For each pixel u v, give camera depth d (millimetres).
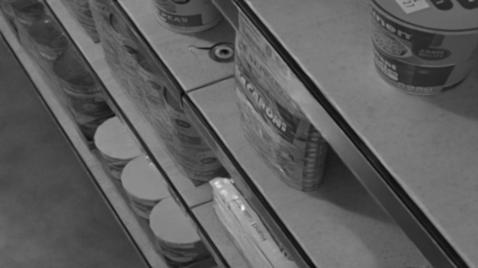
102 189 1750
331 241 933
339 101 628
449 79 604
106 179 1756
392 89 632
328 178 972
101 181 1754
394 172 597
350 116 621
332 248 928
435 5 541
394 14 538
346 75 640
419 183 592
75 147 1799
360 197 959
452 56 567
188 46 1071
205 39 1076
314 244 931
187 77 1047
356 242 931
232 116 1017
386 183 597
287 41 657
